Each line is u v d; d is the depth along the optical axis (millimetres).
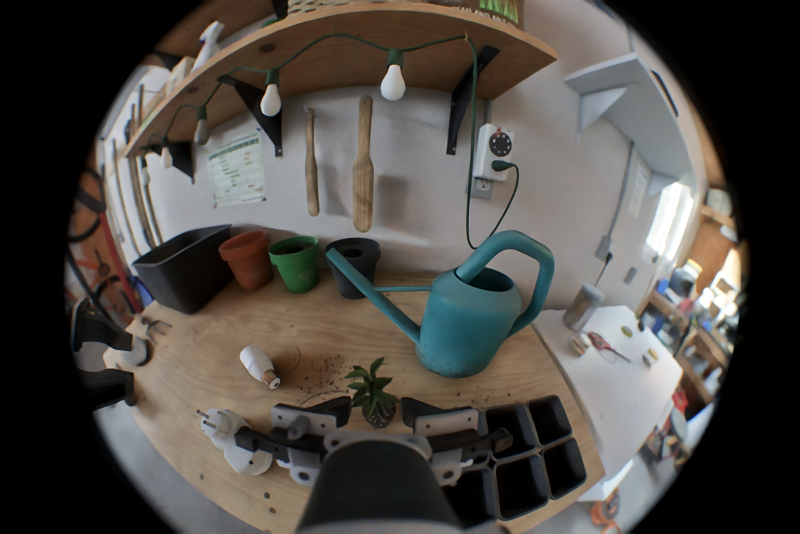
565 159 318
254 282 377
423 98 280
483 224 448
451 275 209
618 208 346
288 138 313
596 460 81
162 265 168
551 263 177
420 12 63
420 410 119
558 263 510
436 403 213
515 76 147
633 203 327
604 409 172
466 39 87
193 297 260
